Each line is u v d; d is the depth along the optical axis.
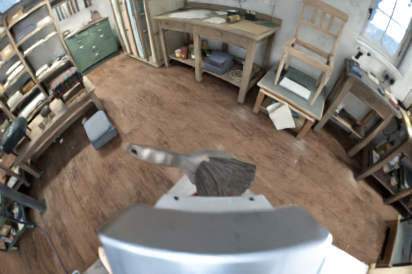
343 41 0.964
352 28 0.799
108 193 1.199
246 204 0.146
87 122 1.444
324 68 0.897
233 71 1.872
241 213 0.069
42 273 0.540
